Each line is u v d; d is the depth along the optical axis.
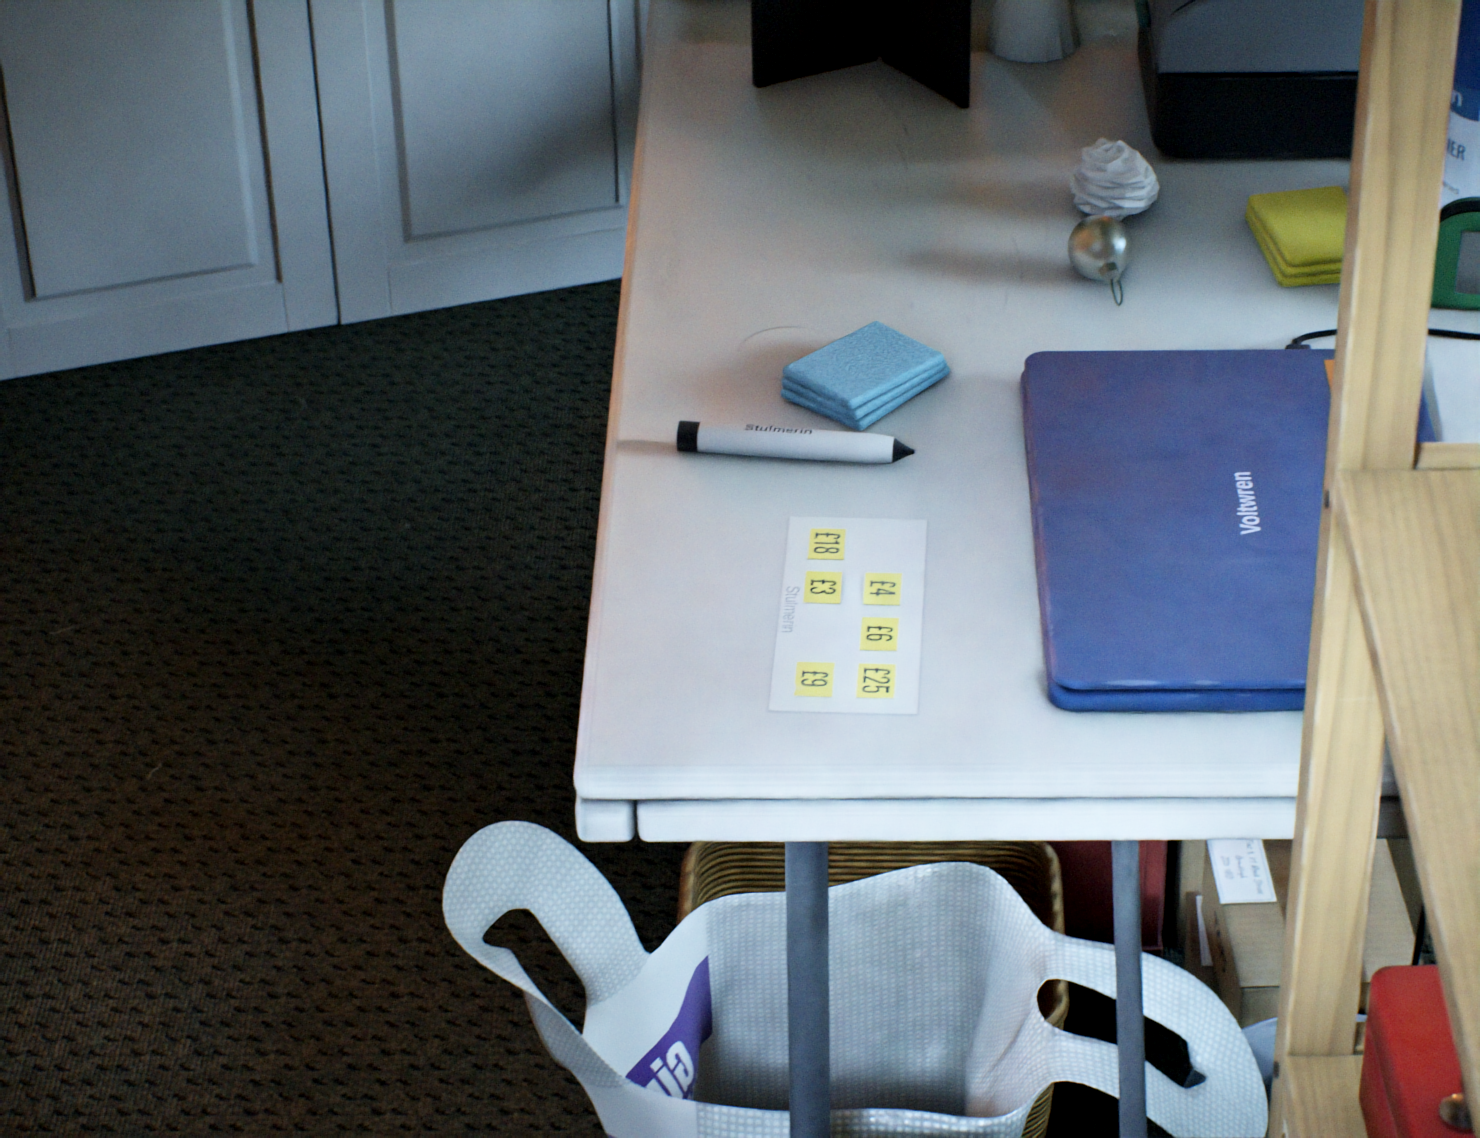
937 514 1.936
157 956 2.777
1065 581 1.840
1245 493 1.907
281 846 2.890
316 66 3.435
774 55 2.369
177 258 3.500
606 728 1.777
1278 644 1.790
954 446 1.994
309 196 3.507
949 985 2.401
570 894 2.208
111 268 3.483
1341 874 1.567
